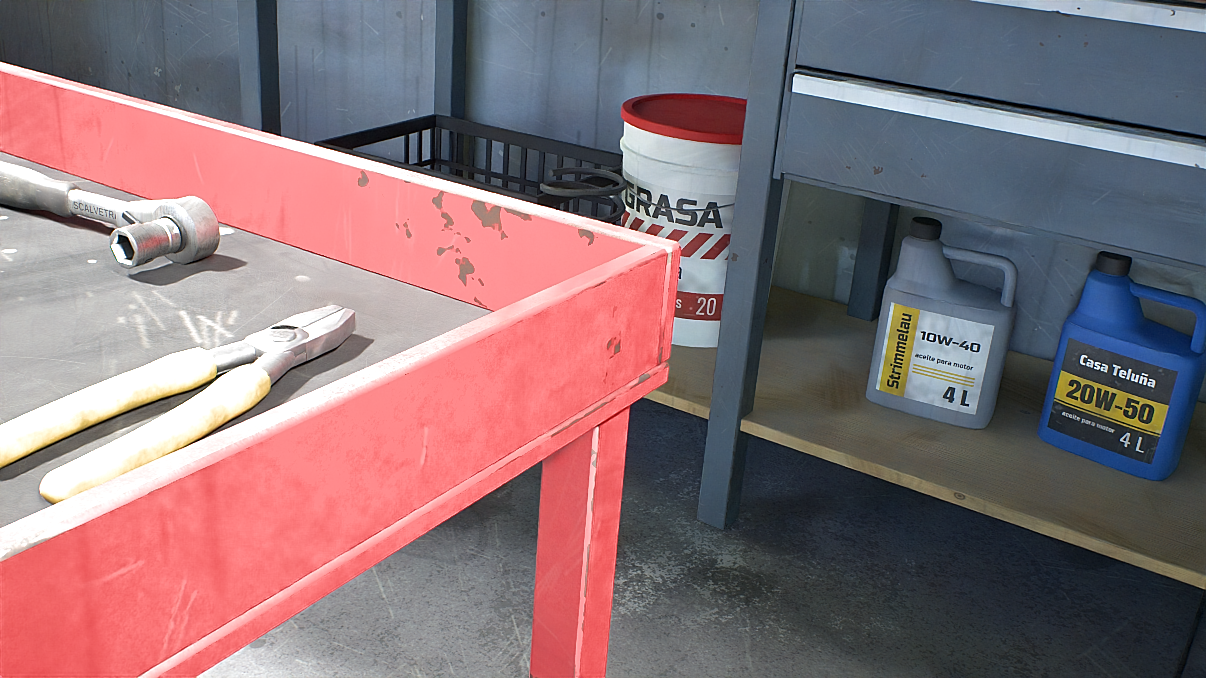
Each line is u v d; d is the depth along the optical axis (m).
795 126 1.584
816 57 1.540
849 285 2.288
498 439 0.453
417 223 0.608
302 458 0.363
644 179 1.954
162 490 0.320
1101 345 1.692
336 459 0.377
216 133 0.671
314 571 0.386
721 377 1.775
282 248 0.660
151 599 0.327
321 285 0.613
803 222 2.302
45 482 0.401
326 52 2.851
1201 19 1.268
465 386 0.425
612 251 0.547
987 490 1.642
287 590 0.376
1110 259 1.682
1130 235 1.395
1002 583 1.779
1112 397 1.700
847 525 1.900
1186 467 1.749
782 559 1.796
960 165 1.479
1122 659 1.629
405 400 0.398
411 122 2.440
